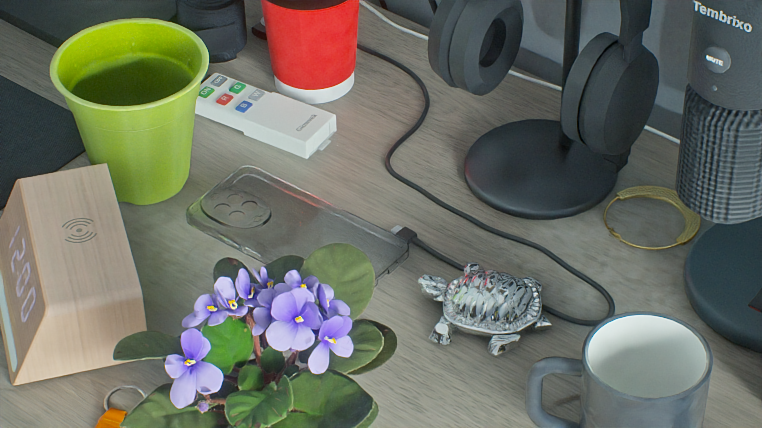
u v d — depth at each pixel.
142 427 1.157
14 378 1.305
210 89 1.542
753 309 1.330
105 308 1.284
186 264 1.406
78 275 1.297
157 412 1.167
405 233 1.418
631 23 1.314
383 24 1.641
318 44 1.511
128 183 1.437
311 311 1.170
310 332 1.174
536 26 1.616
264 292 1.181
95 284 1.290
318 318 1.166
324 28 1.501
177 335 1.348
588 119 1.350
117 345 1.195
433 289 1.359
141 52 1.467
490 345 1.322
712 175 0.859
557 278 1.386
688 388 1.230
